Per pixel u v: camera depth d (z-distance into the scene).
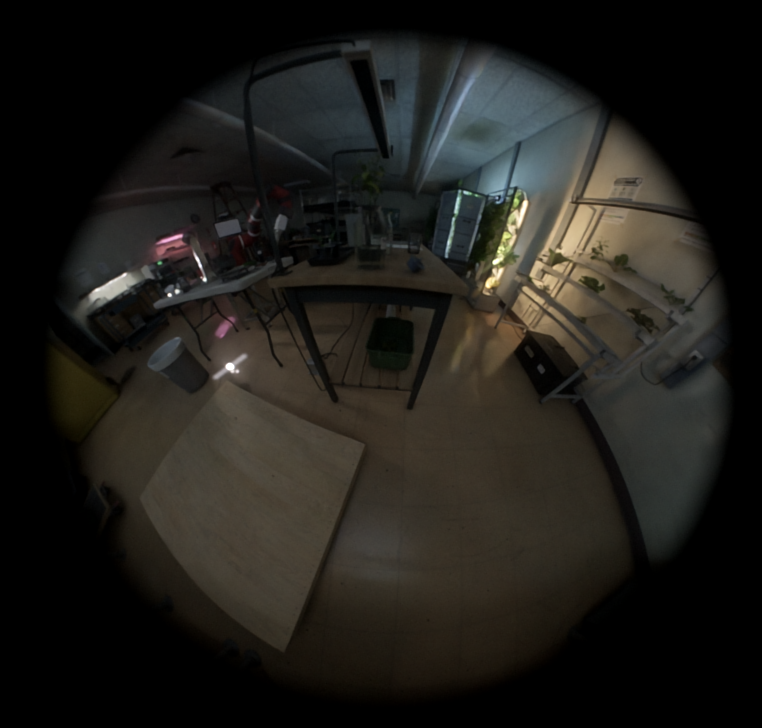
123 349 1.181
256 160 0.153
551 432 0.878
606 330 0.764
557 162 0.660
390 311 1.090
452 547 0.494
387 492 0.670
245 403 0.794
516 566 0.388
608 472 0.599
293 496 0.527
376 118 0.181
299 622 0.215
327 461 0.650
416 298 0.440
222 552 0.296
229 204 3.139
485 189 2.232
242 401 0.800
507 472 0.723
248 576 0.268
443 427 0.920
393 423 0.925
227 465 0.548
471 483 0.698
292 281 0.371
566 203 0.817
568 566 0.309
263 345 1.334
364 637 0.216
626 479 0.451
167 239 1.779
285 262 0.886
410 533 0.544
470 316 1.940
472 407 1.021
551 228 1.121
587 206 0.622
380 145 0.320
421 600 0.337
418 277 0.376
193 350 1.244
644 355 0.433
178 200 1.542
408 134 1.438
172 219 1.670
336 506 0.527
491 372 1.261
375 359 0.833
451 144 1.557
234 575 0.251
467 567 0.424
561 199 0.851
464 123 0.943
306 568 0.346
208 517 0.368
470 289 2.196
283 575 0.309
